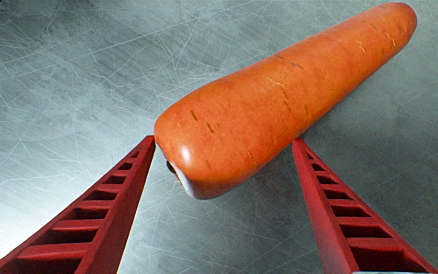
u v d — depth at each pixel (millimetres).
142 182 147
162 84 207
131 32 212
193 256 189
